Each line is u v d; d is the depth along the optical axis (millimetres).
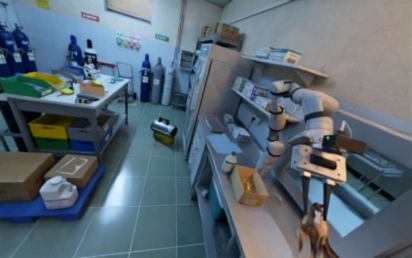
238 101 1952
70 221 1269
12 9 2775
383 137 575
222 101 1907
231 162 978
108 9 3113
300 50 1178
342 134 355
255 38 1863
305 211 370
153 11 3213
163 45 3576
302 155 411
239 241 668
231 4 2898
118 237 1255
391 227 527
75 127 1675
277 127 869
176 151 2467
